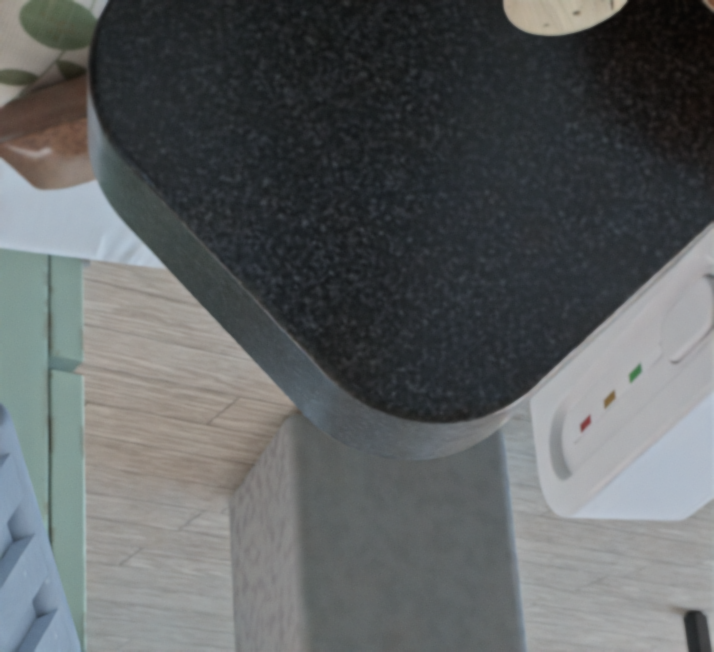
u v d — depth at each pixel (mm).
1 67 340
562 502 350
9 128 339
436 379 244
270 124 249
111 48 249
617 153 255
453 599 2163
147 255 423
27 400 713
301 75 252
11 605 70
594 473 333
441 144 252
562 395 350
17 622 70
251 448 2341
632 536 2810
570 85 257
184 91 249
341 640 2093
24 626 73
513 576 2203
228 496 2526
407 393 243
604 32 259
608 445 326
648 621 3350
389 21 255
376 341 244
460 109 254
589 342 260
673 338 299
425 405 243
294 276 245
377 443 259
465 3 257
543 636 3426
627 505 341
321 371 244
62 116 334
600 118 256
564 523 2726
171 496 2514
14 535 71
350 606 2114
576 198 253
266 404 2192
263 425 2261
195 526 2654
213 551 2782
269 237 246
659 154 256
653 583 3088
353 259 247
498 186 252
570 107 256
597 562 2944
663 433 303
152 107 248
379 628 2115
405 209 249
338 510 2158
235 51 251
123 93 247
